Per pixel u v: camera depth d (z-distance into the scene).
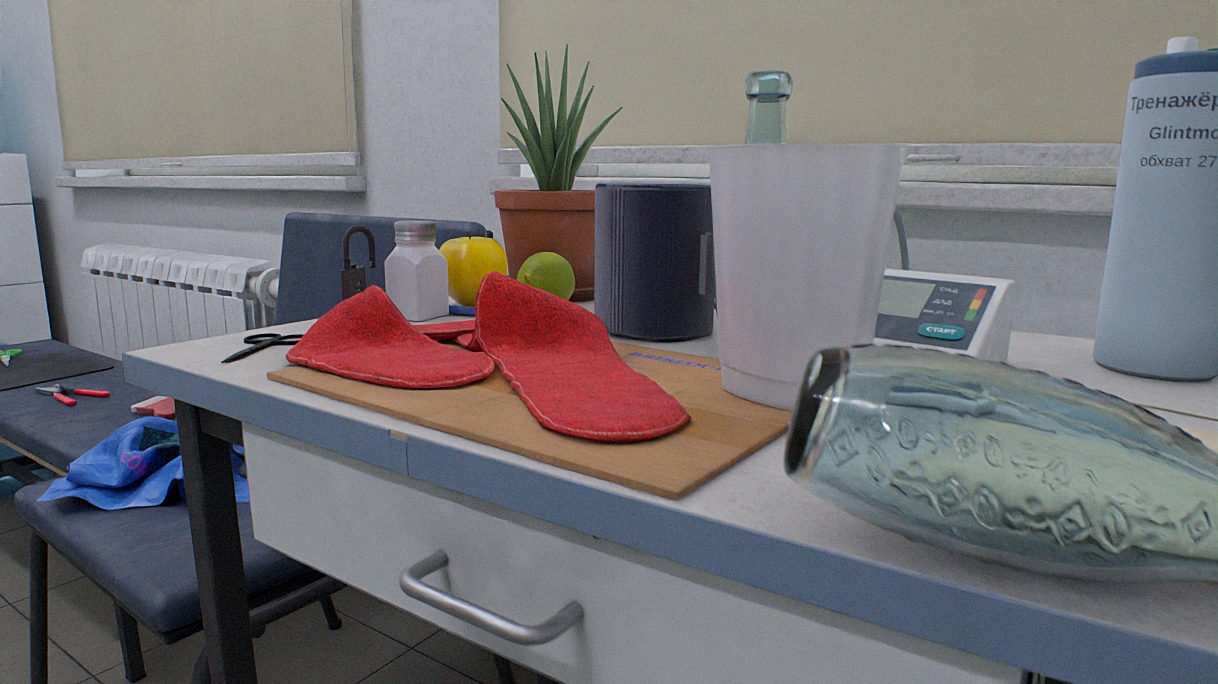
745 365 0.464
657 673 0.363
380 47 1.383
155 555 0.818
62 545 0.875
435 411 0.443
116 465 0.987
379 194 1.452
